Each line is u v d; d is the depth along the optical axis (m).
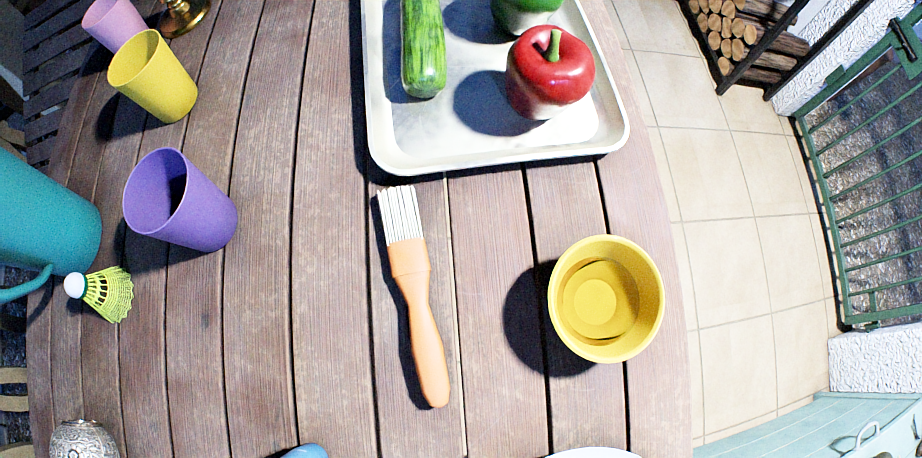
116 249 0.360
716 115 1.213
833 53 0.830
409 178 0.372
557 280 0.310
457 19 0.417
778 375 0.986
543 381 0.326
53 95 0.703
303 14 0.429
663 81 1.245
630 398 0.320
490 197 0.366
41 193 0.263
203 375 0.328
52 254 0.288
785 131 1.204
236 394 0.325
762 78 1.127
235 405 0.322
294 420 0.322
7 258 0.233
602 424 0.315
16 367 0.717
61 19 0.642
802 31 0.949
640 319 0.310
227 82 0.407
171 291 0.348
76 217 0.318
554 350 0.332
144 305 0.345
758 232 1.107
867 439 0.487
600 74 0.382
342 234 0.360
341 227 0.361
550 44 0.303
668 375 0.323
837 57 0.817
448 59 0.402
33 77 0.678
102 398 0.319
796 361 0.993
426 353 0.313
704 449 0.862
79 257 0.330
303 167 0.376
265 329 0.340
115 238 0.363
